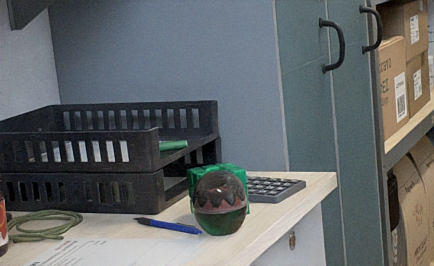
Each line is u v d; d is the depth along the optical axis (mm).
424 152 2933
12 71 1619
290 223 1310
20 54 1640
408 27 2560
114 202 1382
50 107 1689
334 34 1836
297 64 1637
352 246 1934
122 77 1676
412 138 2426
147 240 1231
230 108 1600
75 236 1291
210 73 1601
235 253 1146
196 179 1300
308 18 1693
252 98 1578
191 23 1595
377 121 2114
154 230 1281
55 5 1702
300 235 1419
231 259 1126
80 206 1406
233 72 1582
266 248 1226
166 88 1644
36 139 1410
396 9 2518
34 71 1677
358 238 1975
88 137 1370
